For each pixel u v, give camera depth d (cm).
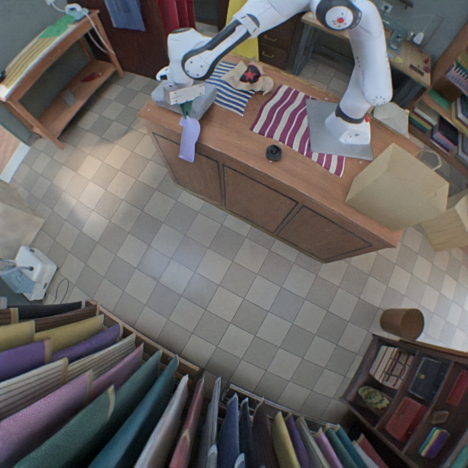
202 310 169.0
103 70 193.0
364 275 176.4
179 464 42.6
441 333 167.0
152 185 186.4
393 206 77.3
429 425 75.9
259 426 97.7
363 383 150.2
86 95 186.2
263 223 160.1
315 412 154.6
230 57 108.9
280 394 157.6
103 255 174.6
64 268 171.4
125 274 172.3
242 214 165.6
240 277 174.3
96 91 206.7
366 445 98.4
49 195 183.3
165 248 177.0
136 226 179.7
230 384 157.6
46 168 188.5
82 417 41.2
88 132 196.2
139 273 172.8
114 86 207.8
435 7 93.7
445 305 172.1
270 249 178.7
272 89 104.7
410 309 151.3
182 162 130.0
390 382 137.1
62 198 182.9
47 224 178.1
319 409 155.1
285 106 102.7
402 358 140.7
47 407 37.4
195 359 161.8
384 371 132.8
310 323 168.7
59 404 42.0
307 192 94.5
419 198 65.1
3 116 144.1
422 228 185.5
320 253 155.6
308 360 163.2
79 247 175.2
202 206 183.9
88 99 204.6
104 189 185.1
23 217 153.3
